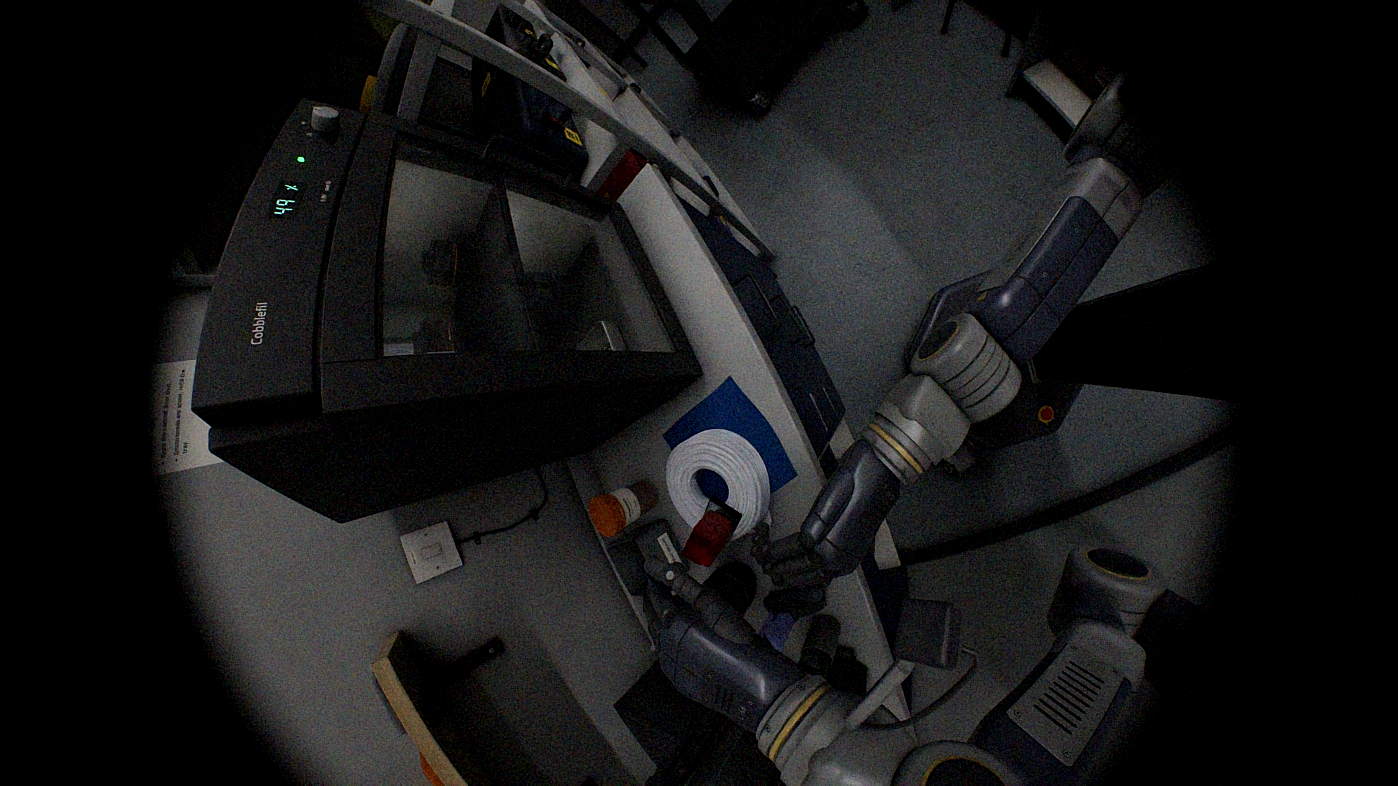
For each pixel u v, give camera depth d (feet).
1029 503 2.232
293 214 0.294
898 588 2.581
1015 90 1.374
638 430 1.819
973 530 2.651
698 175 2.357
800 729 0.334
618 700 1.378
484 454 0.990
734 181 3.720
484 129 1.573
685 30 3.448
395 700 0.530
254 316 0.232
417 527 1.191
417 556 1.115
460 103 2.456
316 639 0.600
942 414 0.554
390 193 0.520
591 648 1.600
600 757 1.219
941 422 0.552
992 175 1.909
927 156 2.258
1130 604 0.287
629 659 1.738
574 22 3.240
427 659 0.932
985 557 2.247
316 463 0.397
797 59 2.681
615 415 1.399
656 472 1.785
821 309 3.427
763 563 0.754
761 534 0.773
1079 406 1.820
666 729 1.064
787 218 3.422
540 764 0.992
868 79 2.304
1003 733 0.213
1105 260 0.307
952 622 0.244
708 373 1.456
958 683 0.223
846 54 2.316
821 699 0.374
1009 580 1.792
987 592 1.860
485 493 1.570
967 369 0.507
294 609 0.579
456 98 2.419
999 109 1.601
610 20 3.447
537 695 1.217
